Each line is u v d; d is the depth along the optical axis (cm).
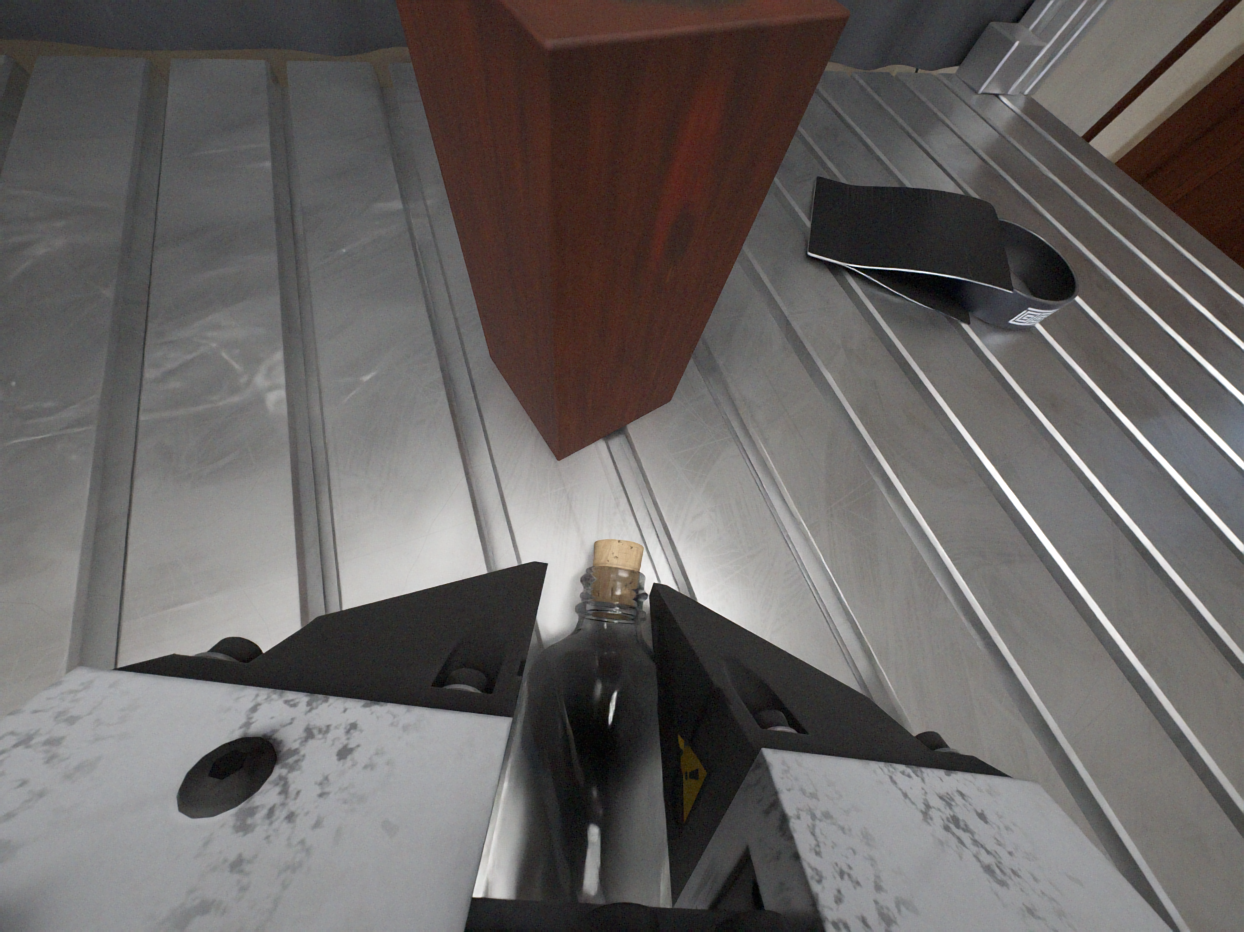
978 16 34.3
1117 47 103.5
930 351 20.5
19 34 19.2
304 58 54.4
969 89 36.3
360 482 13.2
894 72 86.8
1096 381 21.7
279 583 11.7
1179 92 167.2
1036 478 18.1
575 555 13.4
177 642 10.7
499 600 7.8
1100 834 13.1
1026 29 34.7
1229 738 14.4
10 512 11.4
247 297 15.5
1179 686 14.9
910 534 16.8
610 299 8.5
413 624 6.2
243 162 18.4
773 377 18.1
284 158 20.0
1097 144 191.2
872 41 32.6
